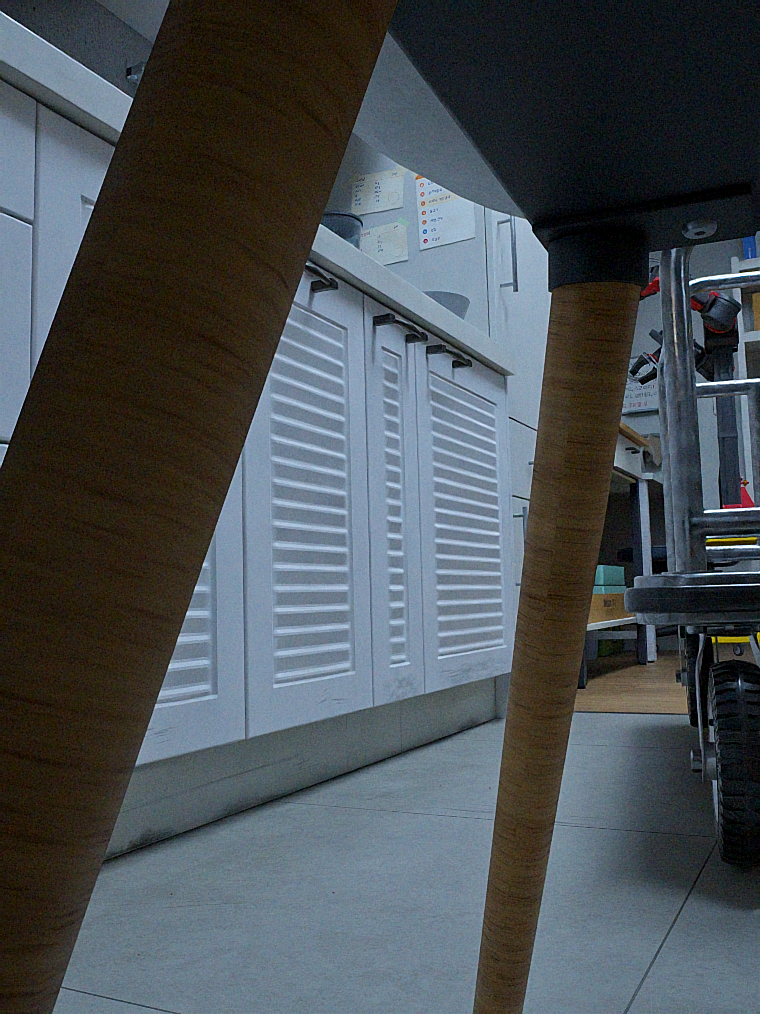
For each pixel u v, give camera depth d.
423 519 1.709
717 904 0.819
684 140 0.298
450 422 1.871
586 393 0.371
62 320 0.131
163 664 0.133
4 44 0.869
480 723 2.040
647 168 0.318
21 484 0.124
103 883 0.930
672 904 0.823
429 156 0.340
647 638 3.625
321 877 0.936
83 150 0.984
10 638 0.119
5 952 0.115
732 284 2.031
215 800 1.191
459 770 1.496
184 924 0.806
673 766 1.474
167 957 0.731
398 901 0.856
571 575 0.389
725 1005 0.617
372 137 0.353
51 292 0.931
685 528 1.000
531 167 0.315
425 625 1.685
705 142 0.300
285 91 0.136
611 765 1.500
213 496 0.135
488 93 0.268
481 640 1.943
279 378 1.302
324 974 0.691
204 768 1.176
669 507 1.928
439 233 2.328
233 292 0.132
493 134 0.292
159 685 0.134
